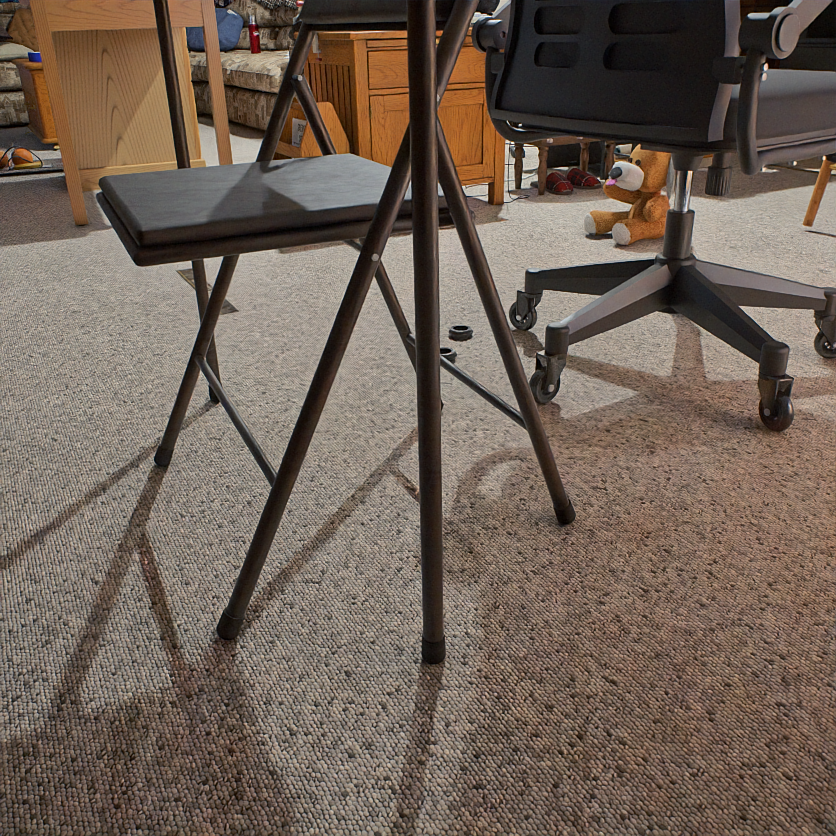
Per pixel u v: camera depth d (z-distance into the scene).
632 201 2.561
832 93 1.234
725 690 0.838
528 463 1.275
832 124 1.260
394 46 2.665
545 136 1.550
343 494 1.207
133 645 0.923
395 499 1.190
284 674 0.876
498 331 0.948
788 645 0.895
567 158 3.635
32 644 0.929
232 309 2.004
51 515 1.176
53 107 2.727
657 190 2.475
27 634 0.945
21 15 6.081
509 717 0.813
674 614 0.946
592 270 1.645
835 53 5.505
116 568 1.056
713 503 1.157
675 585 0.994
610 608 0.959
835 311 1.566
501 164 2.987
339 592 0.999
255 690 0.856
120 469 1.293
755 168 1.149
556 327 1.413
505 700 0.834
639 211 2.504
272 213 0.822
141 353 1.753
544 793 0.733
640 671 0.865
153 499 1.208
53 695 0.857
